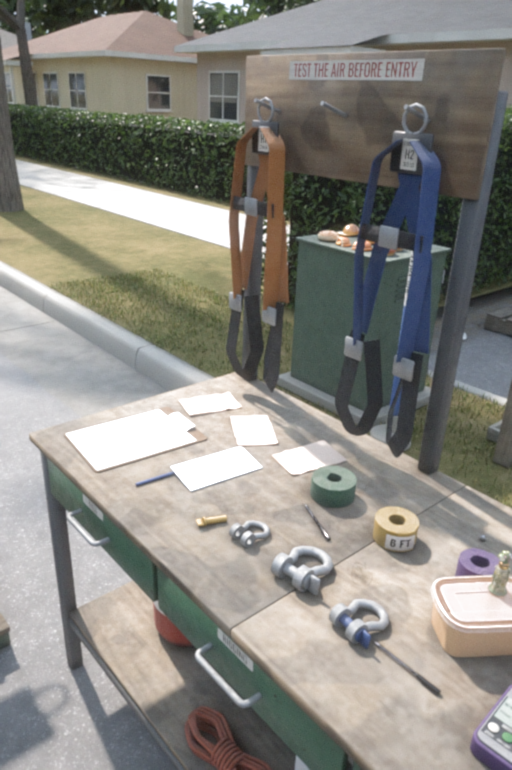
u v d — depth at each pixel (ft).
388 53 4.345
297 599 3.756
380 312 10.030
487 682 3.265
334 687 3.201
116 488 4.739
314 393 11.465
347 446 5.453
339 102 4.767
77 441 5.327
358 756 2.887
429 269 4.402
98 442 5.325
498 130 4.017
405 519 4.260
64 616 6.286
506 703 3.023
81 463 5.039
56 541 5.870
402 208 4.432
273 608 3.682
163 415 5.820
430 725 3.025
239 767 4.786
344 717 3.047
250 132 5.269
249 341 6.135
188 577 3.892
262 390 6.436
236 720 5.237
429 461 5.031
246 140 5.395
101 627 6.092
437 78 4.118
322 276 10.805
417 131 4.327
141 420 5.714
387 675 3.281
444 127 4.167
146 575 4.353
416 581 3.938
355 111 4.677
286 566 3.866
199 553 4.101
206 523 4.340
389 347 10.528
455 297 4.473
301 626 3.564
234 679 3.731
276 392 6.404
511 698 3.051
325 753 3.170
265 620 3.595
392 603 3.756
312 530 4.366
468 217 4.241
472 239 4.270
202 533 4.290
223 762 4.712
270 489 4.806
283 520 4.457
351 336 5.056
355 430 5.295
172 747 4.999
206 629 3.849
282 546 4.197
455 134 4.120
